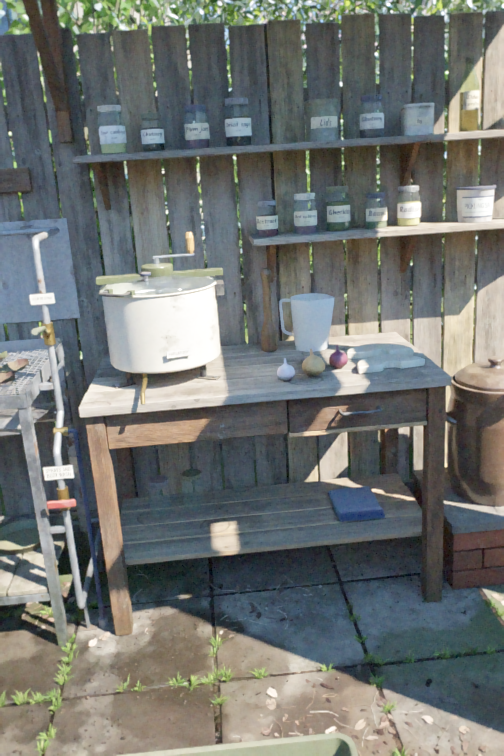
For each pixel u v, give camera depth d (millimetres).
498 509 2376
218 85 2357
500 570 2368
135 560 2239
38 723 1907
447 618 2232
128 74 2323
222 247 2516
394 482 2653
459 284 2633
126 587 2205
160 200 2450
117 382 2212
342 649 2122
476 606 2283
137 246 2489
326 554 2639
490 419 2287
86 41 2283
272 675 2040
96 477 2081
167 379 2210
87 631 2282
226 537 2337
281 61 2352
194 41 2311
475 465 2356
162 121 2374
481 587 2382
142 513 2538
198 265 2526
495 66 2417
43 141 2360
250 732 1833
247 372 2231
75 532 2790
